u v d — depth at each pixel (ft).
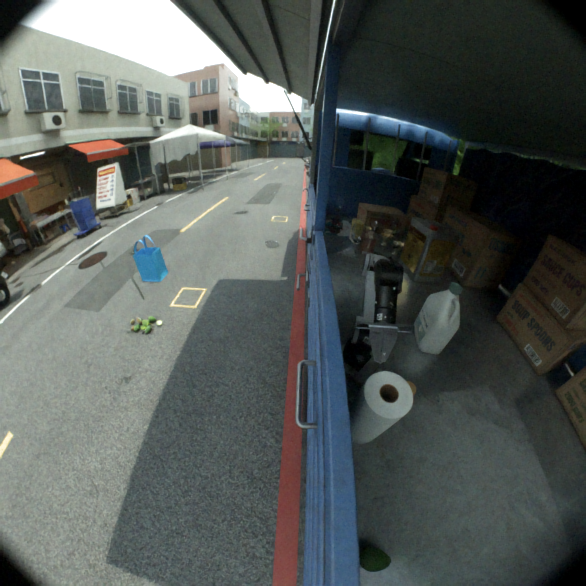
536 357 2.016
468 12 0.455
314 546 0.622
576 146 1.250
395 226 5.504
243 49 2.255
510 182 3.308
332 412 0.909
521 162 2.833
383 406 1.206
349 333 2.700
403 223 5.425
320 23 1.046
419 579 0.612
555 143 1.620
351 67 1.977
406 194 6.128
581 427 1.065
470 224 3.468
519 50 0.532
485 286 3.703
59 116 9.596
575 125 0.888
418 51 1.189
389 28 0.946
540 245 2.765
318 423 1.001
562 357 1.674
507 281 3.843
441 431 1.613
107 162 19.526
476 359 2.307
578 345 1.538
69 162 19.495
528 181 2.773
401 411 1.169
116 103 16.765
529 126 1.671
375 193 6.230
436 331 2.180
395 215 5.294
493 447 1.357
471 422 1.630
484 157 3.976
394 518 1.051
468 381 2.051
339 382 1.041
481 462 1.272
